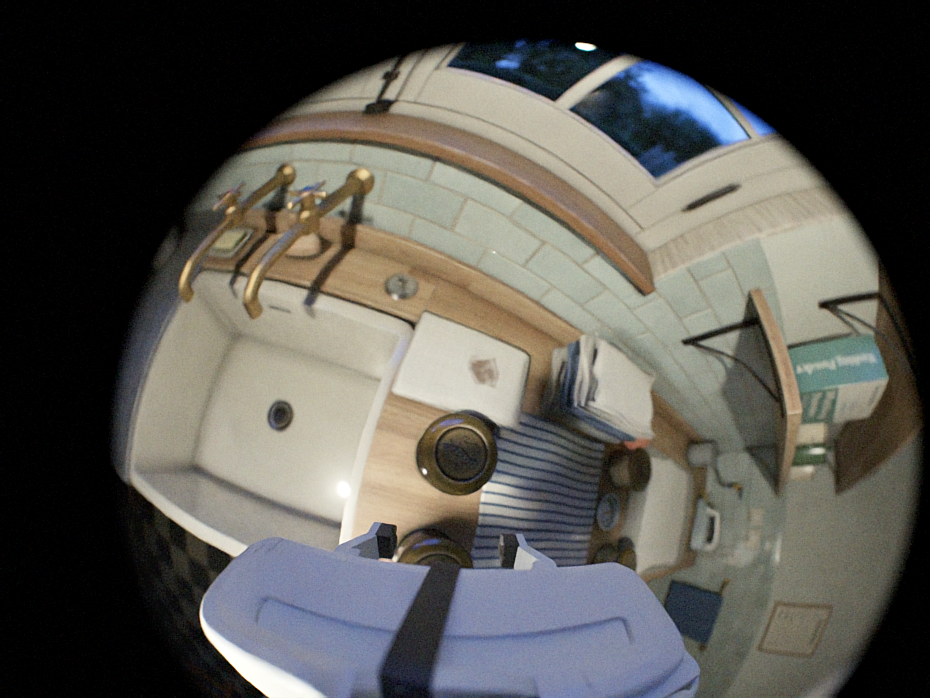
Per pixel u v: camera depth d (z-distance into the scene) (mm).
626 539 635
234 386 363
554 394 497
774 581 593
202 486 237
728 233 188
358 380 584
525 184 194
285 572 59
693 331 406
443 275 398
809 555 471
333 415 544
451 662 54
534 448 490
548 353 535
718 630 728
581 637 70
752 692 326
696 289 304
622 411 446
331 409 541
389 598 71
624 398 455
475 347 410
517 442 470
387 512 339
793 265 134
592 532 568
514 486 459
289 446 469
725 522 957
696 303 334
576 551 532
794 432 216
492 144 170
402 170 175
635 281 318
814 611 304
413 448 371
